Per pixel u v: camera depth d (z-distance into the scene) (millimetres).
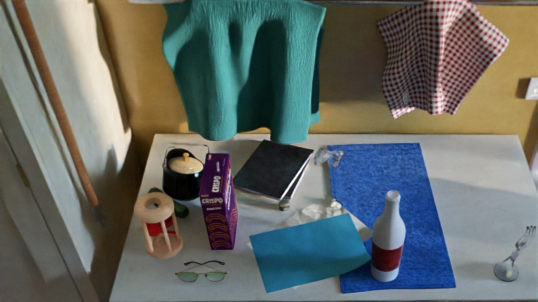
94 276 1707
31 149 1340
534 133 2093
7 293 1726
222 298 1595
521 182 1910
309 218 1789
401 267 1669
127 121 2008
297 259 1684
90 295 1725
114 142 1879
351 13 1762
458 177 1920
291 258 1687
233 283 1628
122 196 1955
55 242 1567
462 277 1655
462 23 1689
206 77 1755
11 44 1247
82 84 1624
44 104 1397
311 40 1717
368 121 2043
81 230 1614
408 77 1794
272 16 1651
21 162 1367
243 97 1847
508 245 1734
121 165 1946
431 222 1783
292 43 1695
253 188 1844
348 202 1832
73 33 1565
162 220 1579
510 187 1894
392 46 1769
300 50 1721
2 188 1423
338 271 1655
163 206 1585
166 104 1978
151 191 1786
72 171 1556
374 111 2013
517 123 2061
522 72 1916
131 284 1620
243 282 1631
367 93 1962
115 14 1750
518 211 1825
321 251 1704
